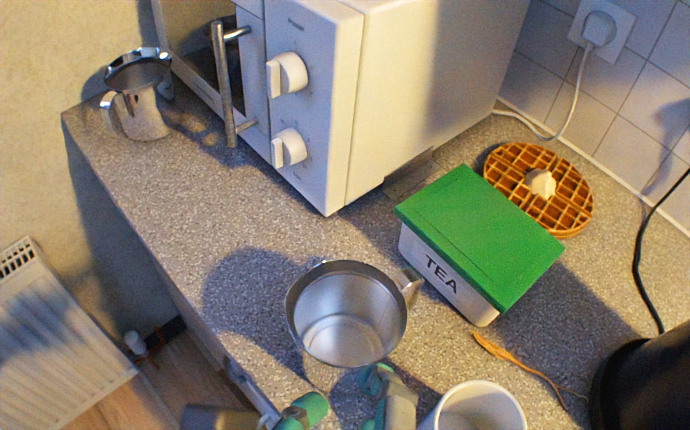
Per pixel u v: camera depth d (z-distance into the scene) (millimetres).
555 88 646
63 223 795
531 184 585
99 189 818
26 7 502
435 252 446
